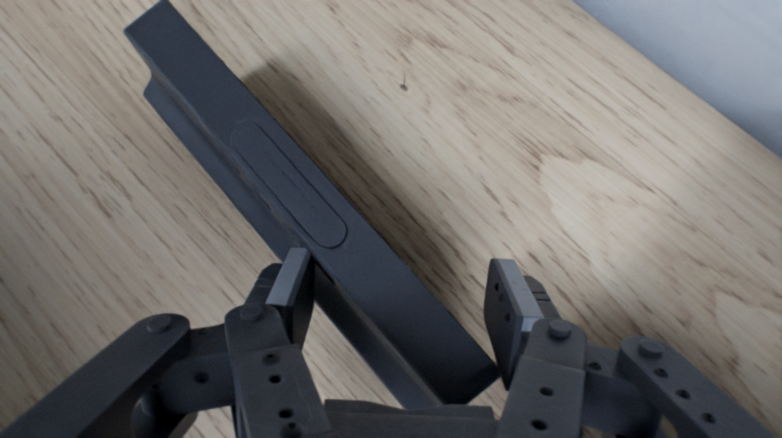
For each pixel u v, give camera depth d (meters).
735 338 0.203
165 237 0.208
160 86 0.191
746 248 0.214
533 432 0.082
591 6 0.255
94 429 0.086
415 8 0.244
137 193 0.213
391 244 0.210
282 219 0.154
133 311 0.199
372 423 0.090
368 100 0.229
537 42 0.240
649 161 0.224
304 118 0.226
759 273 0.211
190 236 0.209
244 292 0.203
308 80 0.231
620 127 0.229
